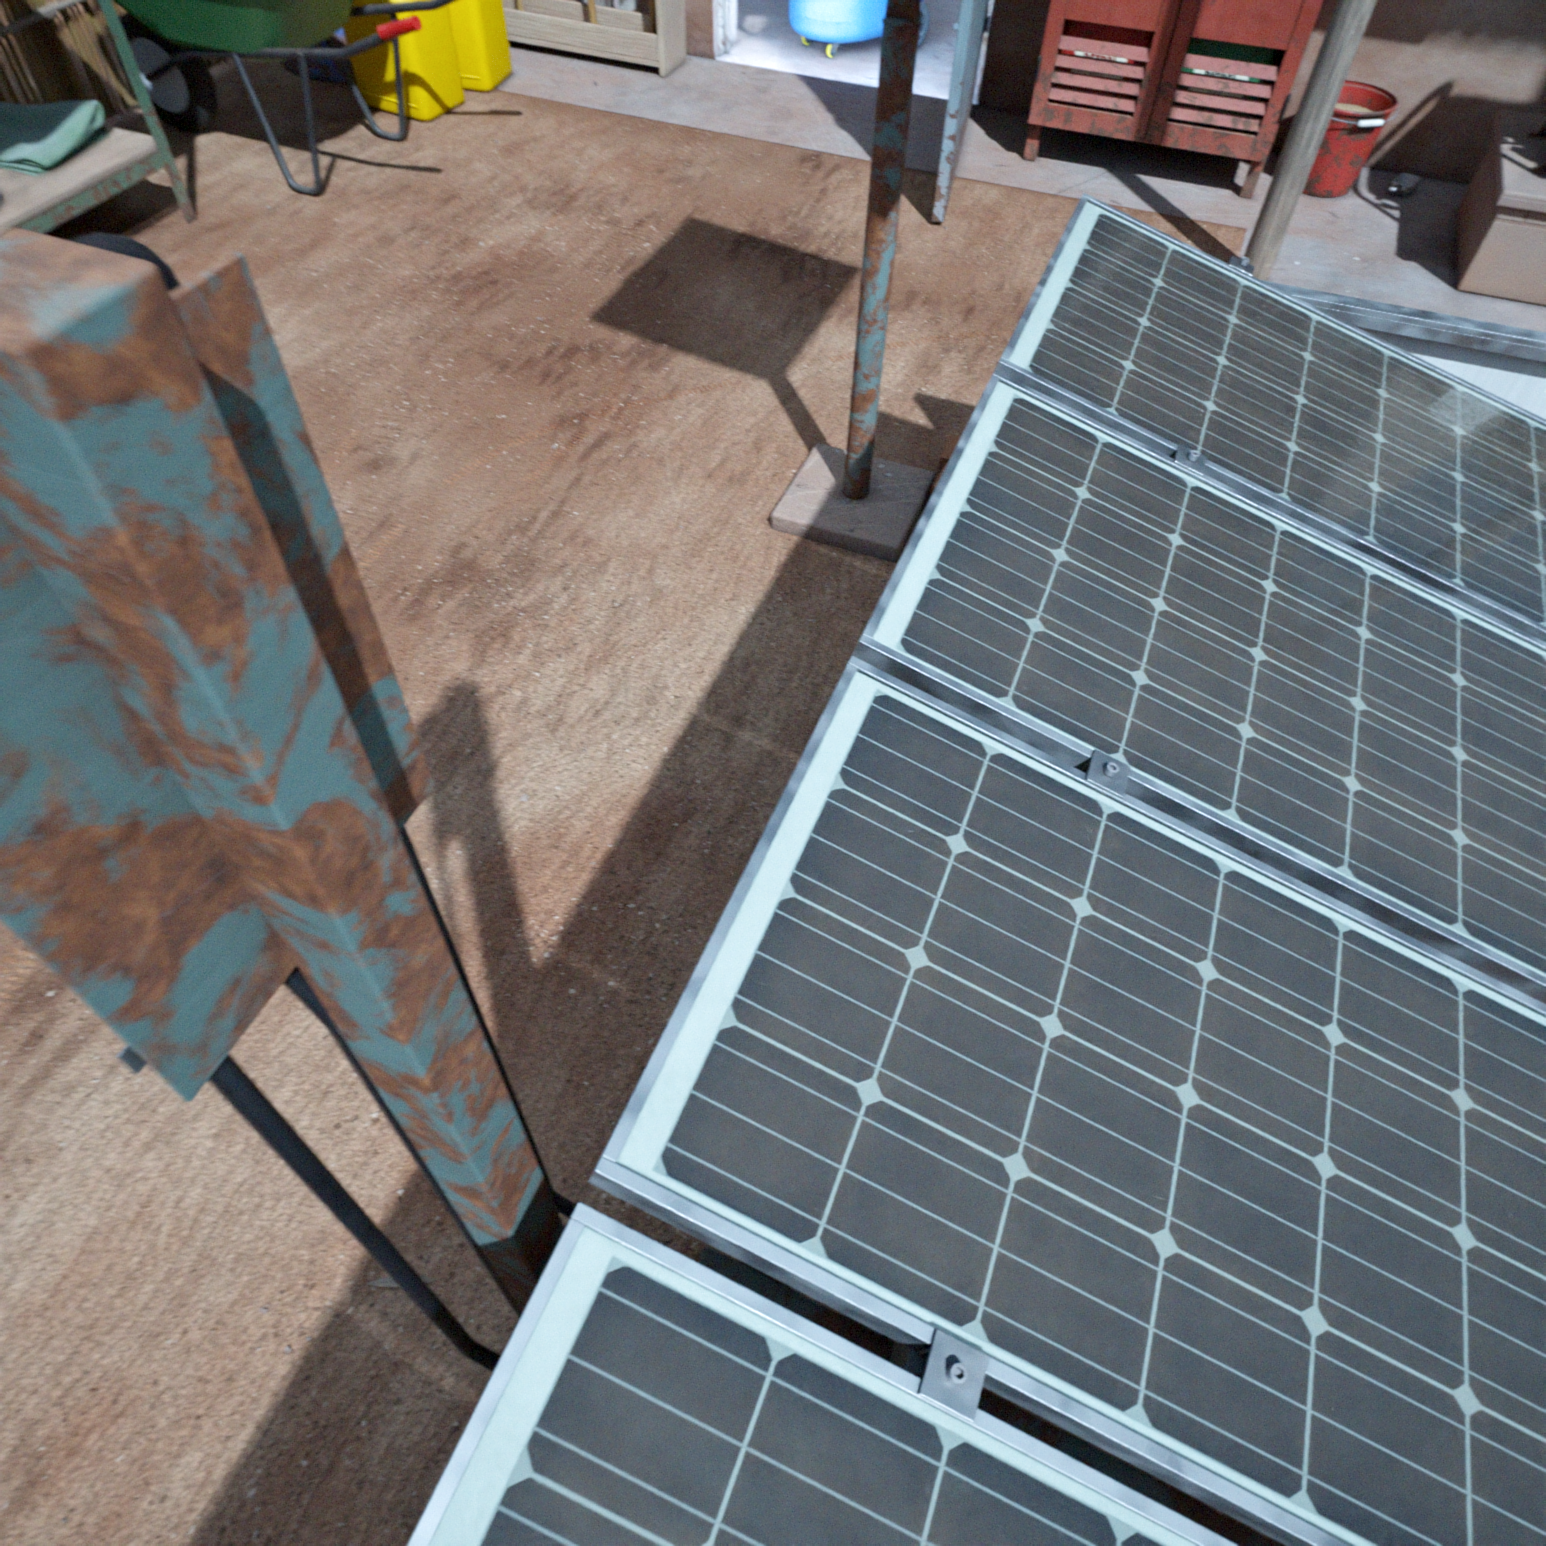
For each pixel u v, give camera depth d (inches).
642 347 114.74
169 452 12.39
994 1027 34.85
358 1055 24.16
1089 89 138.17
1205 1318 31.56
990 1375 28.98
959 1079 33.55
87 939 16.04
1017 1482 27.97
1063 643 45.49
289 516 17.28
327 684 16.30
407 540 94.14
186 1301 55.69
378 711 21.18
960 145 141.99
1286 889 41.35
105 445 11.60
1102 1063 35.18
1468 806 46.61
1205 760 43.95
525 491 98.75
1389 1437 31.14
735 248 128.91
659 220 133.00
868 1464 27.29
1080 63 134.83
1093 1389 29.54
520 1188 31.87
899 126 72.90
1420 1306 33.56
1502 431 65.66
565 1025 65.58
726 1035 32.33
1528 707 51.51
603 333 116.31
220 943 18.87
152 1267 56.66
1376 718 47.95
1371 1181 35.46
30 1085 62.69
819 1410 27.64
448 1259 57.12
